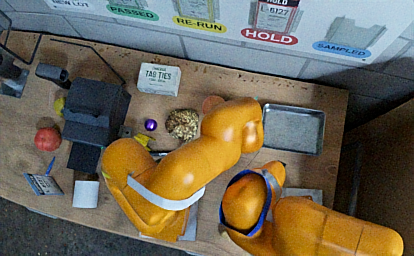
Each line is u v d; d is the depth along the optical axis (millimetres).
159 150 1012
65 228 1874
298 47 827
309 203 480
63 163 1019
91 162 954
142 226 684
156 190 477
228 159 548
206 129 554
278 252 494
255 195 513
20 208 1912
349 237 426
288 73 1051
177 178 459
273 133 1000
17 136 1046
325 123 1003
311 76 1034
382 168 1161
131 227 966
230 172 985
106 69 1080
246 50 949
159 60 1075
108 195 990
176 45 1029
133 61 1081
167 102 1044
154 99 1049
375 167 1225
